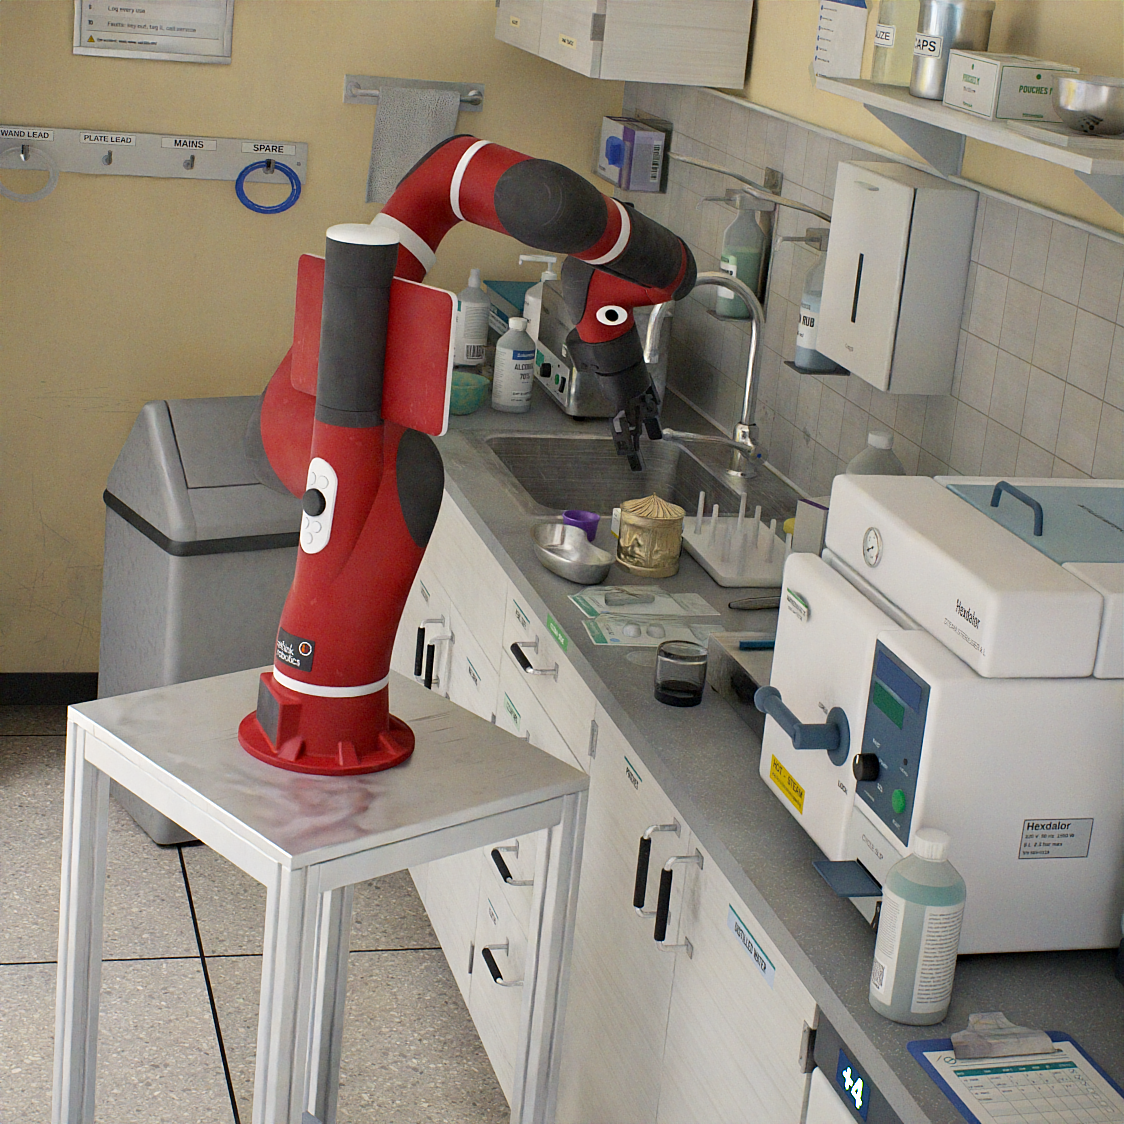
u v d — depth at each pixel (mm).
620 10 3959
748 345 4015
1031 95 2770
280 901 2300
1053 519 2270
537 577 3167
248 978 3778
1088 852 2100
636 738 2640
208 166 4634
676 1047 2562
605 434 4010
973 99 2828
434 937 3985
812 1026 2170
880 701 2120
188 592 4095
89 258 4641
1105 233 2768
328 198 4732
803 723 2313
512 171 2685
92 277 4653
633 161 4470
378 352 2439
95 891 2661
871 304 3216
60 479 4752
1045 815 2077
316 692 2499
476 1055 3602
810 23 3783
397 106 4635
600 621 3001
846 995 2041
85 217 4616
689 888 2531
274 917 2315
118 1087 3412
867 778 2121
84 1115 2738
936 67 2984
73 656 4866
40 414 4704
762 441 3935
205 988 3732
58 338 4670
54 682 4859
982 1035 1960
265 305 4761
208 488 4116
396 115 4640
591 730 2911
